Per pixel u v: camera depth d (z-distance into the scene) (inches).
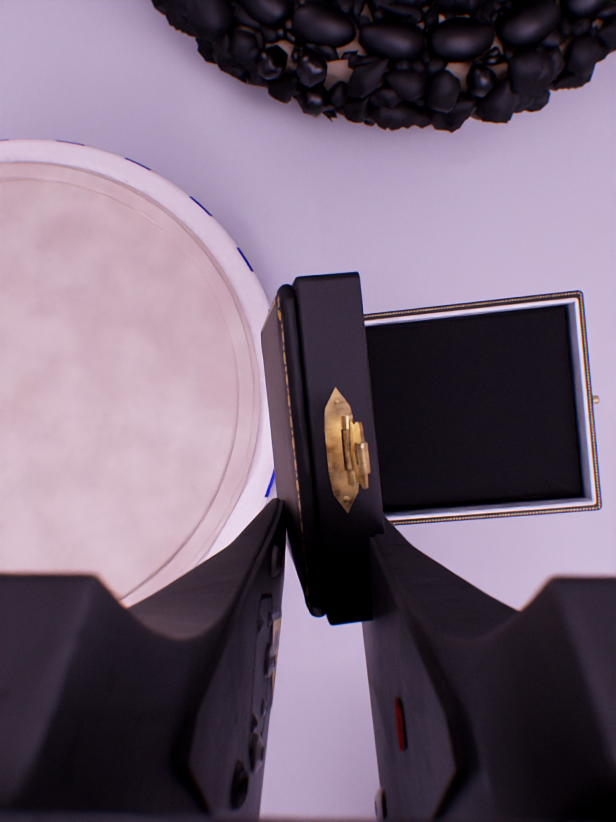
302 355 4.50
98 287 13.41
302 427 4.51
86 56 16.39
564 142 15.89
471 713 2.09
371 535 4.54
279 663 15.09
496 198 15.83
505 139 15.94
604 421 15.34
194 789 2.43
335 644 15.09
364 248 15.81
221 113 16.18
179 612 3.08
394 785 3.79
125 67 16.34
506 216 15.79
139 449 13.12
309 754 14.92
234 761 3.25
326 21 12.30
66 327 13.36
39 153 13.67
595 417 15.35
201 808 2.64
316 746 14.93
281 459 5.72
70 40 16.43
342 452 4.49
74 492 13.09
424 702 2.70
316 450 4.50
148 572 12.92
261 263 15.85
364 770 14.86
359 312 4.51
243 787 3.27
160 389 13.21
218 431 13.11
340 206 15.91
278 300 4.58
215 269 13.25
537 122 15.95
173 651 2.10
